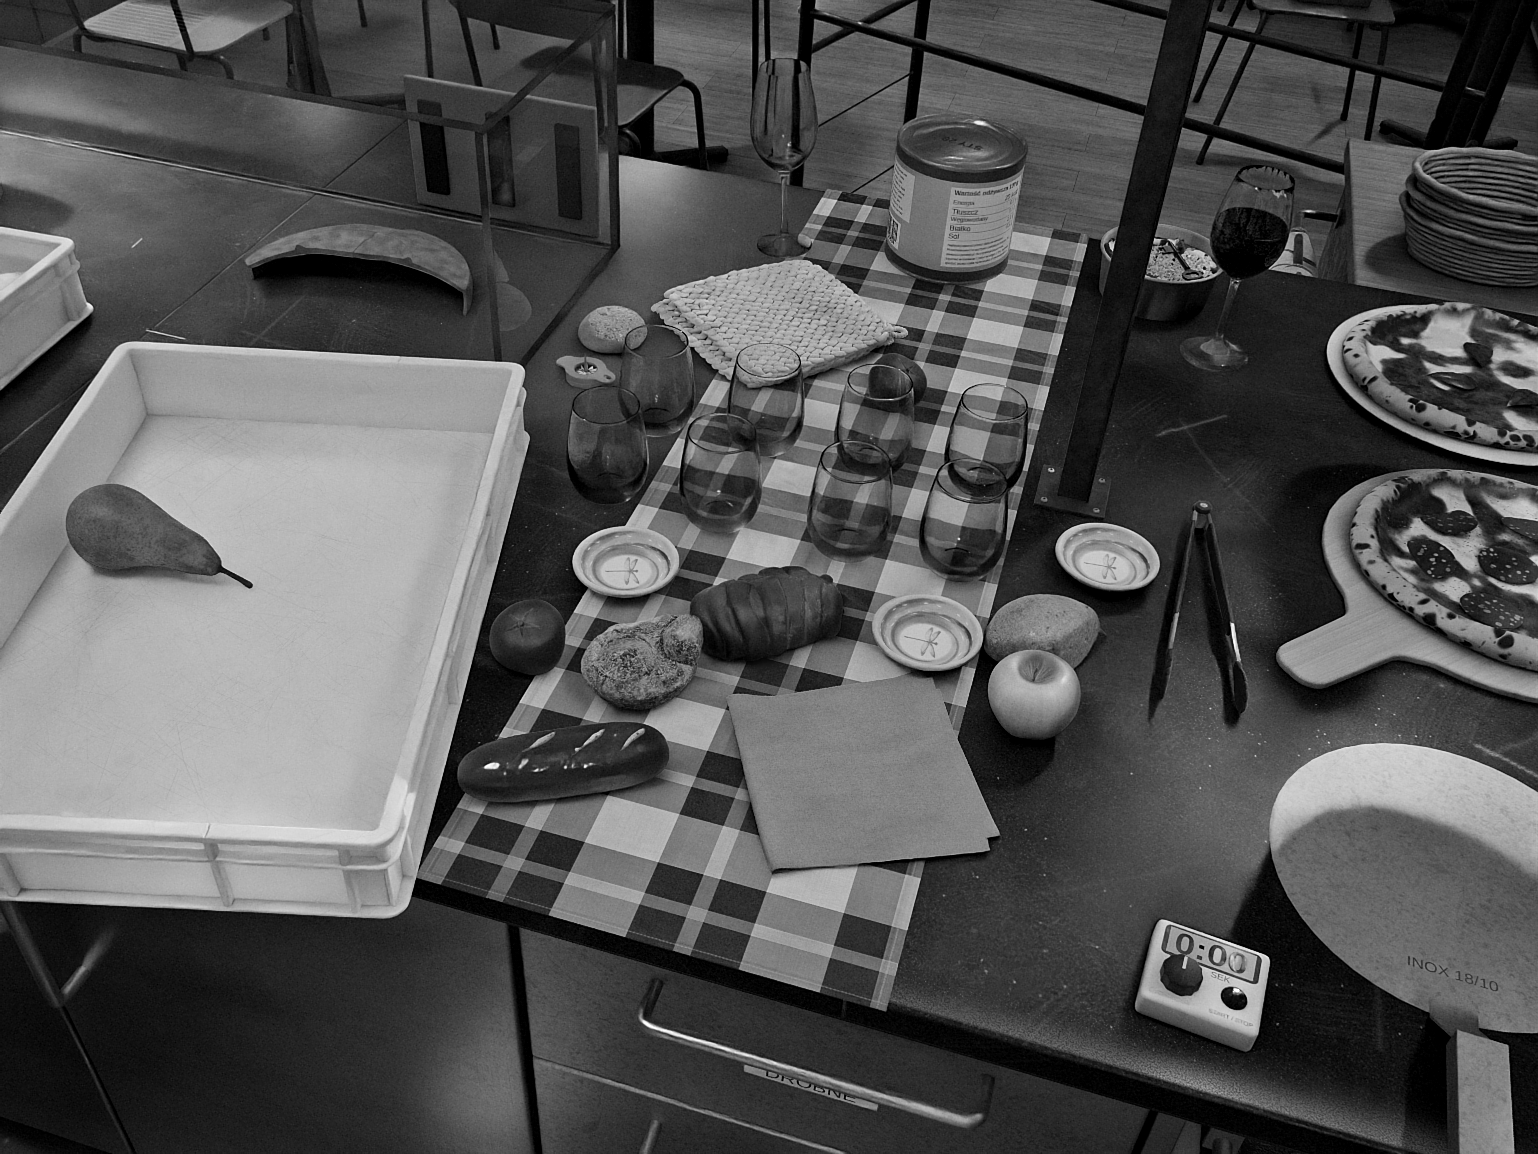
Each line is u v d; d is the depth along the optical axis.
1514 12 3.977
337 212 1.823
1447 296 1.834
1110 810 1.132
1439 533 1.399
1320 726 1.213
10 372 1.497
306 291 1.673
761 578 1.247
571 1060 1.223
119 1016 1.430
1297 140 4.396
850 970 1.007
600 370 1.553
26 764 1.100
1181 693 1.235
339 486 1.378
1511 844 1.124
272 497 1.361
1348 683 1.254
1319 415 1.575
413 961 1.196
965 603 1.308
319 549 1.307
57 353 1.550
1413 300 1.781
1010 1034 0.977
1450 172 1.897
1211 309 1.741
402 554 1.307
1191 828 1.122
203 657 1.196
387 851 0.975
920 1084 1.090
